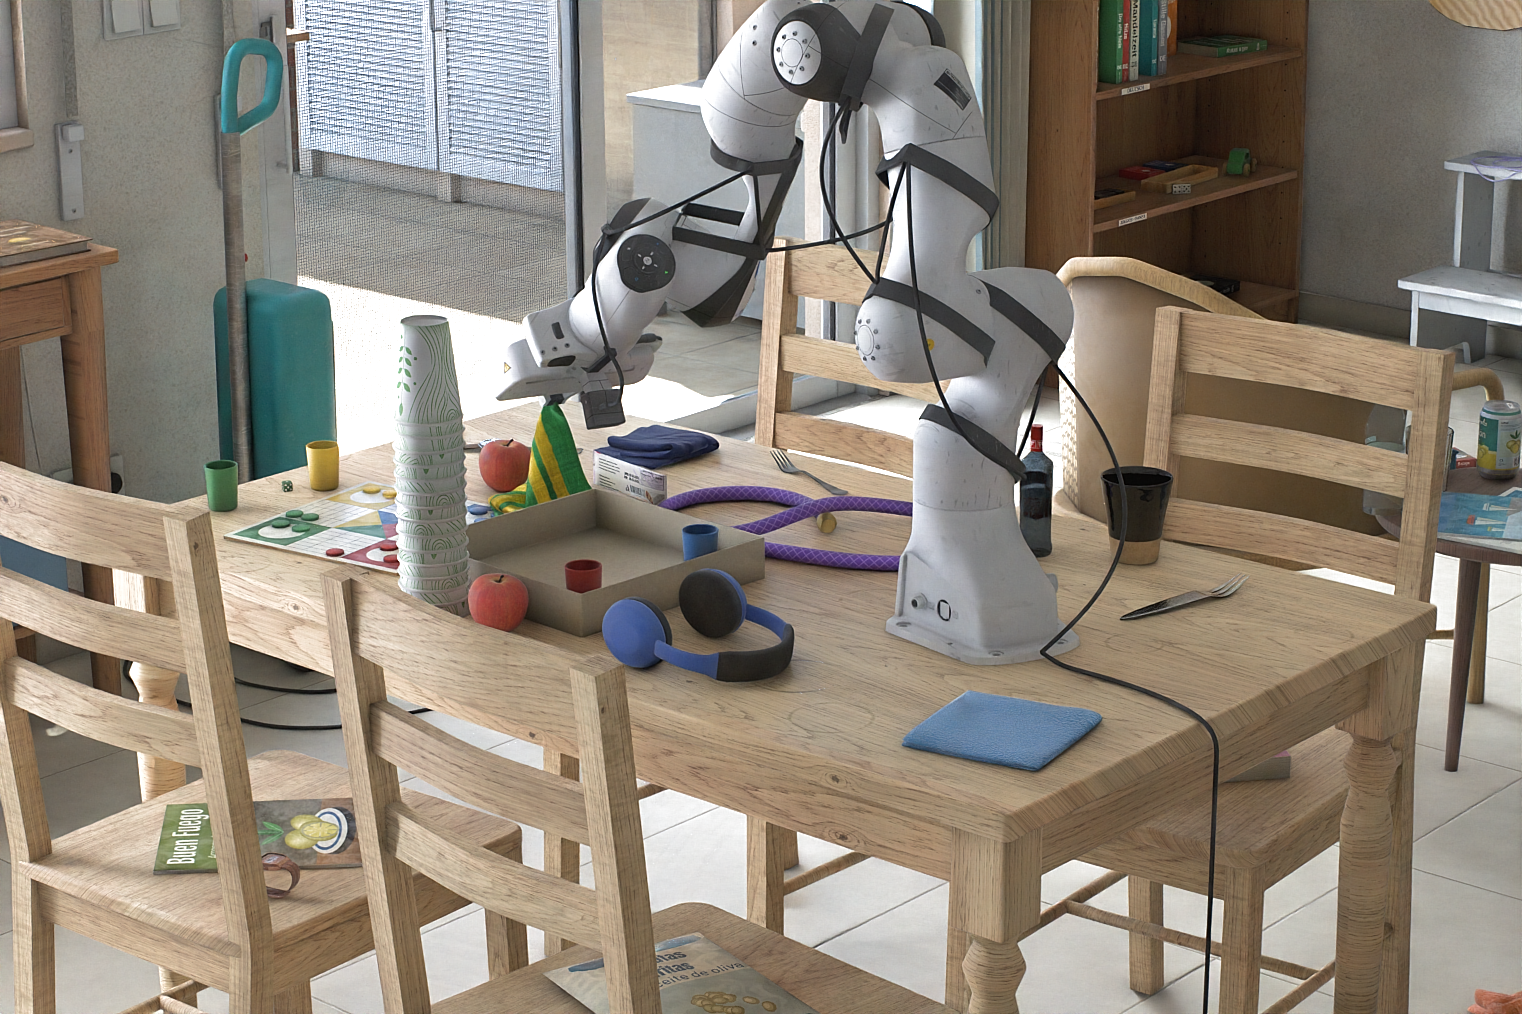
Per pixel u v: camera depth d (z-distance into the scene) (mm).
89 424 5227
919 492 3479
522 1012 3282
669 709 3285
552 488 3866
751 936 3457
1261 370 4033
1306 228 7947
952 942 3964
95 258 5136
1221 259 8057
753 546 3662
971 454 3435
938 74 3394
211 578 3293
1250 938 3698
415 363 3466
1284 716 3443
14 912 3691
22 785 3627
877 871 4754
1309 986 3890
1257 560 5021
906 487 4029
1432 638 5373
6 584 3506
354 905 3551
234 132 5378
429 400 3474
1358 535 3976
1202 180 7700
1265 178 7746
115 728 3449
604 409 3753
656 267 3634
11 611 3511
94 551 3355
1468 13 7338
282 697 5475
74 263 5106
